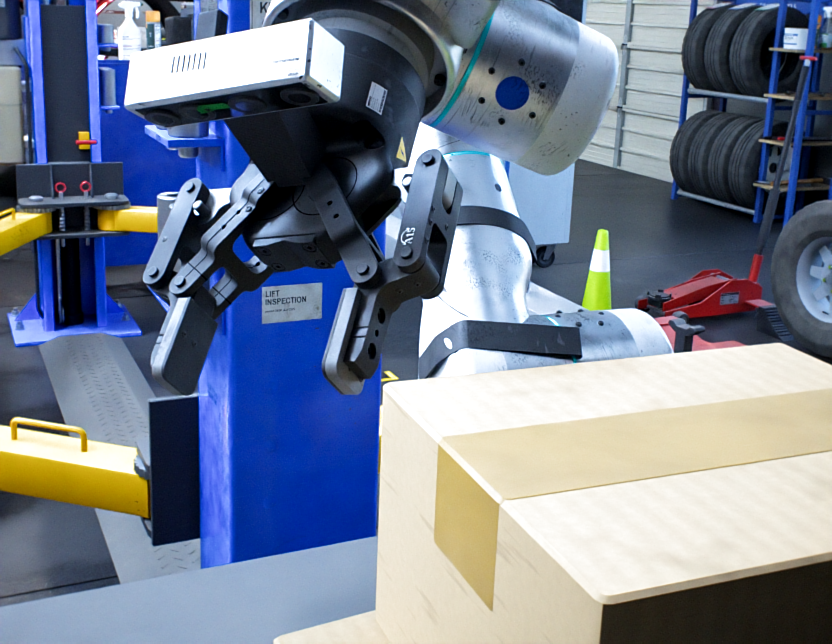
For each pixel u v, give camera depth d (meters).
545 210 5.941
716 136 8.016
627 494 0.296
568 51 0.638
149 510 1.990
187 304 0.448
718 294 5.149
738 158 7.671
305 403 1.725
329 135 0.465
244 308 1.640
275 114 0.426
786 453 0.328
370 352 0.408
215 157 1.618
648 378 0.391
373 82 0.463
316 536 1.795
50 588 2.628
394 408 0.364
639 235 7.113
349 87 0.458
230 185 1.587
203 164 1.716
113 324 4.678
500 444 0.326
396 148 0.465
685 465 0.316
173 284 0.458
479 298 0.869
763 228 5.314
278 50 0.397
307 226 0.445
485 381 0.381
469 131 0.656
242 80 0.402
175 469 1.909
